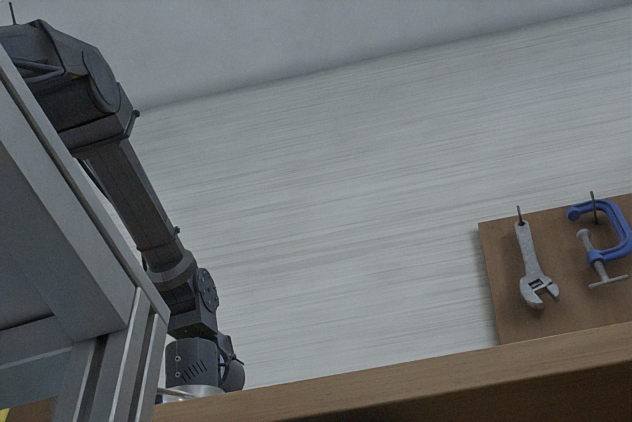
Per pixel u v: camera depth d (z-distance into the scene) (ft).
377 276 5.519
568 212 5.291
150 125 7.468
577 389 2.095
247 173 6.636
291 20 7.213
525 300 4.863
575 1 7.105
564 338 2.134
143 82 7.532
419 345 5.035
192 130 7.253
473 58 7.051
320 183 6.338
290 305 5.514
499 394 2.104
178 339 3.467
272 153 6.747
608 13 7.074
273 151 6.763
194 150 7.031
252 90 7.487
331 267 5.677
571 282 5.032
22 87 1.765
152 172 6.946
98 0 7.114
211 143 7.046
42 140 1.799
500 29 7.249
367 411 2.138
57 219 1.770
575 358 2.084
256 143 6.896
